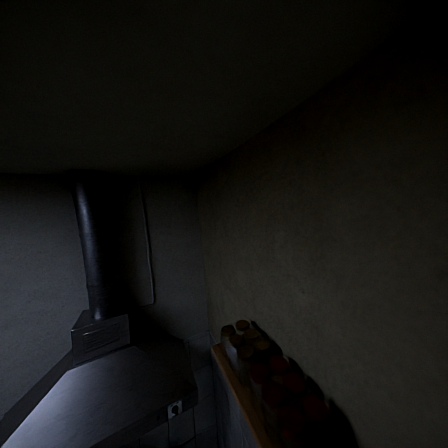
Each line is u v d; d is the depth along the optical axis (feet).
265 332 3.232
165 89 1.654
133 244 5.349
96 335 4.384
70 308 4.978
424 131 1.328
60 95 1.721
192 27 1.162
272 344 3.095
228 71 1.506
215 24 1.156
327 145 1.867
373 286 1.666
